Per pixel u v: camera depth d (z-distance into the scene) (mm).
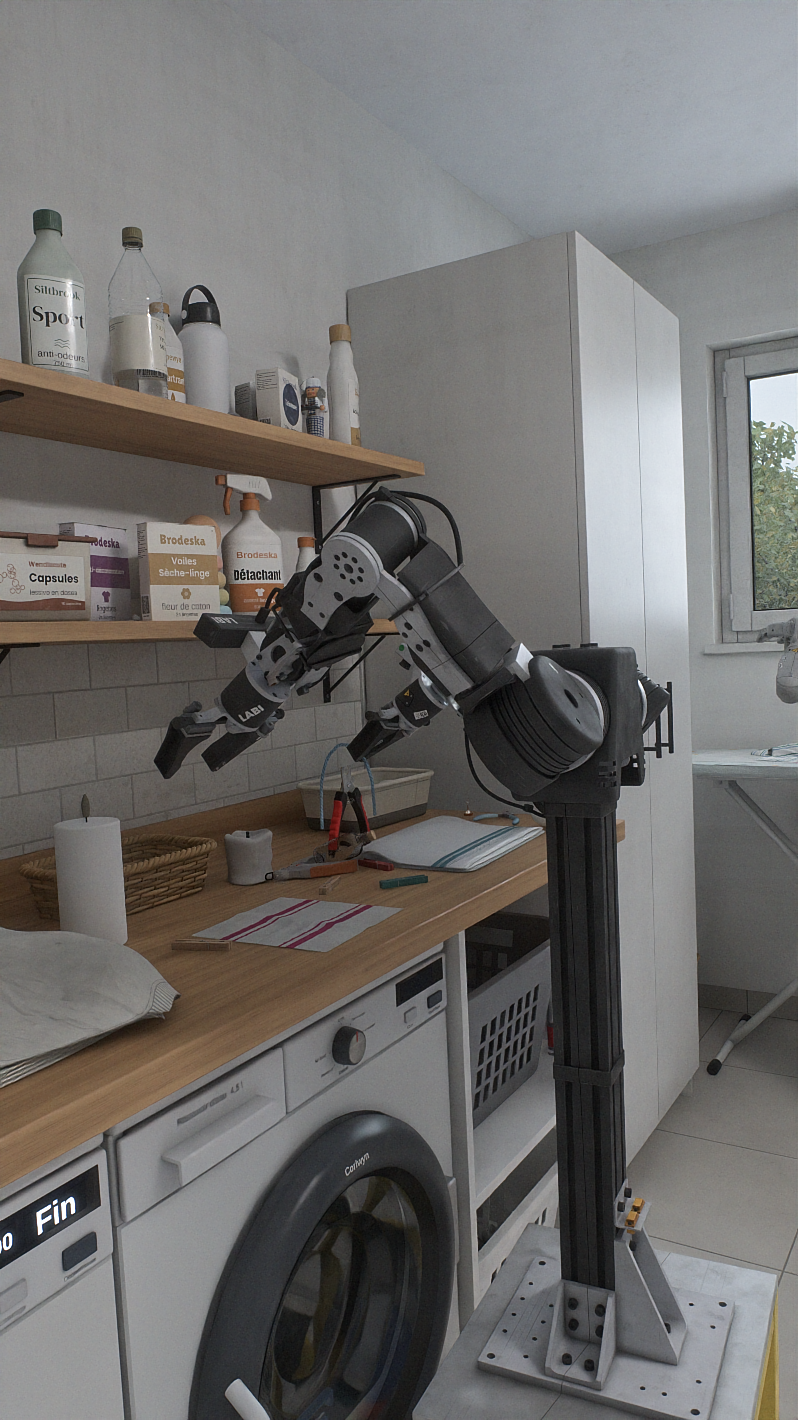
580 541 2014
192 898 1444
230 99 1930
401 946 1219
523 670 885
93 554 1497
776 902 3183
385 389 2221
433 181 2601
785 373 3148
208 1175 986
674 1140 2464
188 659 1823
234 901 1416
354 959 1135
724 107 2386
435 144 2512
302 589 933
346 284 2262
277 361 2051
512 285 2045
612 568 2130
